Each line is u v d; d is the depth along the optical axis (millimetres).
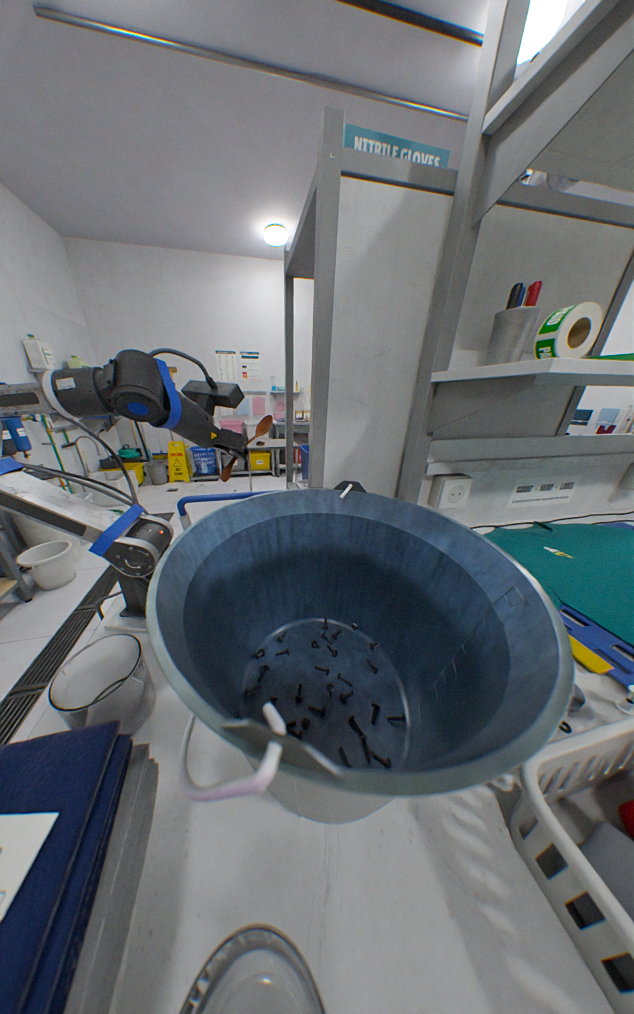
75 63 1402
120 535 372
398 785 90
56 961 112
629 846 181
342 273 505
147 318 3387
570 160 433
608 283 622
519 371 361
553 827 172
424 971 170
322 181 441
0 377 2053
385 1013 158
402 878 203
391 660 358
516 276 573
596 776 240
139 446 3999
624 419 3976
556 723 108
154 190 2266
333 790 141
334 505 380
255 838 220
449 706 226
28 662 1230
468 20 1234
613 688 336
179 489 3516
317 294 508
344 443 652
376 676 343
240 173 2088
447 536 286
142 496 3264
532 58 1347
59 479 2432
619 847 180
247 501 341
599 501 836
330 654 372
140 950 176
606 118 368
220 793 100
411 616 327
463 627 245
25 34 1291
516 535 672
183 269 3261
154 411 323
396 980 167
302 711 305
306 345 3898
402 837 221
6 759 167
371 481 715
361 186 458
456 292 474
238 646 332
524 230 539
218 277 3363
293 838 221
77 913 127
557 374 349
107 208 2488
